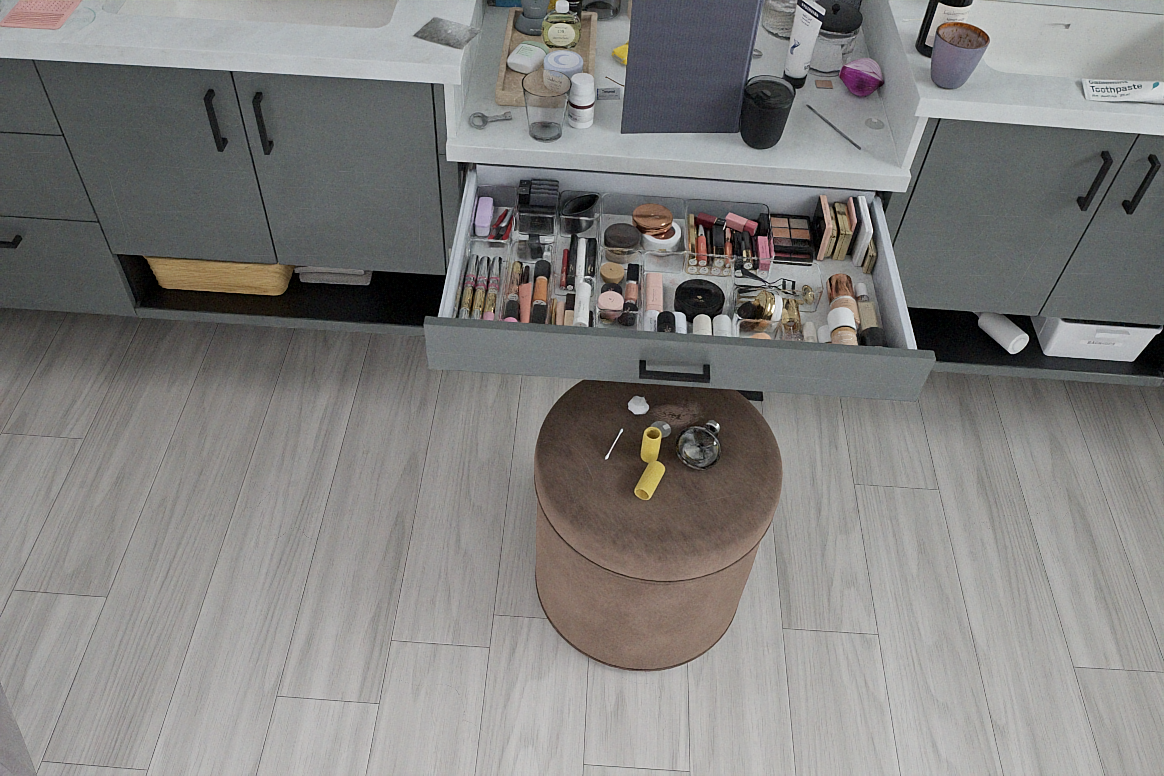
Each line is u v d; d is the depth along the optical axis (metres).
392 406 2.278
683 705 1.832
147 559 1.985
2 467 2.117
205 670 1.836
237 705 1.794
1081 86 1.616
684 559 1.541
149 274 2.108
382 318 2.074
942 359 2.065
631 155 1.688
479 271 1.642
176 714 1.777
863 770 1.764
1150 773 1.779
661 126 1.724
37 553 1.982
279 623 1.906
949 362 2.063
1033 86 1.608
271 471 2.142
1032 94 1.592
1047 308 1.926
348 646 1.881
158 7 1.866
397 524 2.067
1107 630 1.970
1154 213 1.737
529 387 2.334
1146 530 2.136
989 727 1.827
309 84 1.632
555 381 2.350
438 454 2.192
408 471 2.158
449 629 1.914
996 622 1.973
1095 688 1.886
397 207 1.822
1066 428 2.321
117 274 1.992
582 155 1.689
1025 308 1.929
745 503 1.600
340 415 2.253
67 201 1.851
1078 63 1.959
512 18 1.930
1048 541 2.107
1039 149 1.651
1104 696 1.876
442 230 1.861
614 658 1.828
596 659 1.860
